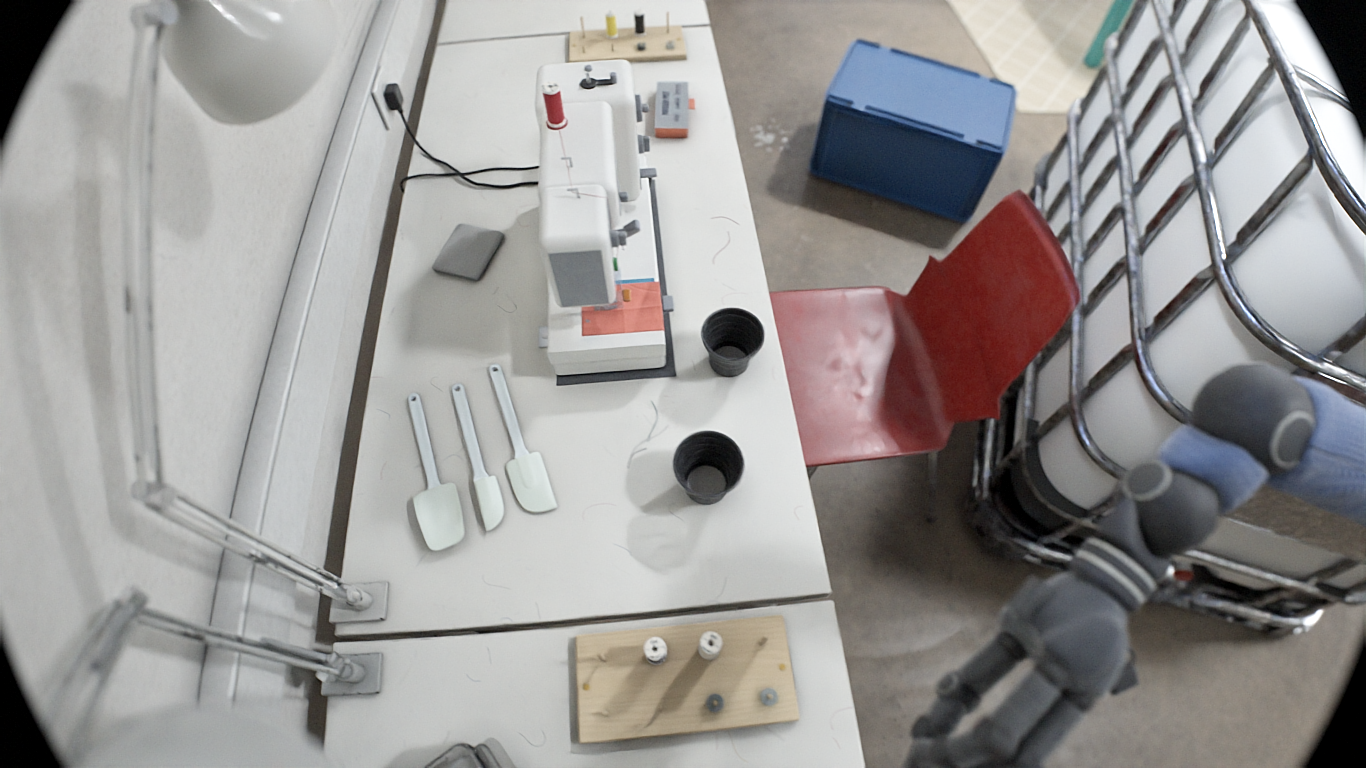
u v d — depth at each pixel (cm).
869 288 139.9
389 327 100.1
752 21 274.1
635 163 97.0
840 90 198.6
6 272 38.7
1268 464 40.5
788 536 83.9
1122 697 139.1
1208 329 86.7
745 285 104.9
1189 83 105.2
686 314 101.8
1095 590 43.2
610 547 82.9
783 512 85.5
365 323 107.6
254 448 70.3
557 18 144.7
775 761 70.6
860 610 150.2
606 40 137.5
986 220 114.8
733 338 97.3
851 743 71.5
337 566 90.2
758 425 92.0
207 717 22.4
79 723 23.2
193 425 61.7
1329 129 70.6
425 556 82.0
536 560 82.0
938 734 48.0
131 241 39.1
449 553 82.3
